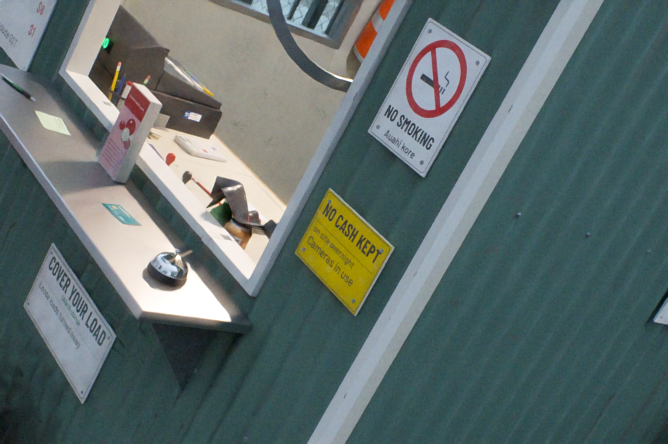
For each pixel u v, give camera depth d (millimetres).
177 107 3280
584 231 2143
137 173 2624
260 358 2184
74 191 2380
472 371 2188
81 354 2650
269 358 2174
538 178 1970
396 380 2084
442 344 2080
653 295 2428
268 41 4531
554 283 2178
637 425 2734
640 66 1979
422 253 1910
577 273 2218
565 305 2242
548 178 2010
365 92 2106
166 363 2433
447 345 2116
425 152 1941
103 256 2157
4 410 2896
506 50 1860
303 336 2103
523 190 1973
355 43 4790
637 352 2522
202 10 4281
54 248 2826
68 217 2276
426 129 1948
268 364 2177
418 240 1947
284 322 2154
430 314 2008
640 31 1926
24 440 2793
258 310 2213
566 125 1936
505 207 1982
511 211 1986
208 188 2987
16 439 2845
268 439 2150
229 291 2314
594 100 1963
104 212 2356
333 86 2135
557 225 2090
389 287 1981
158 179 2544
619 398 2609
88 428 2614
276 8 1965
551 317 2248
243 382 2212
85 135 2741
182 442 2324
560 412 2471
